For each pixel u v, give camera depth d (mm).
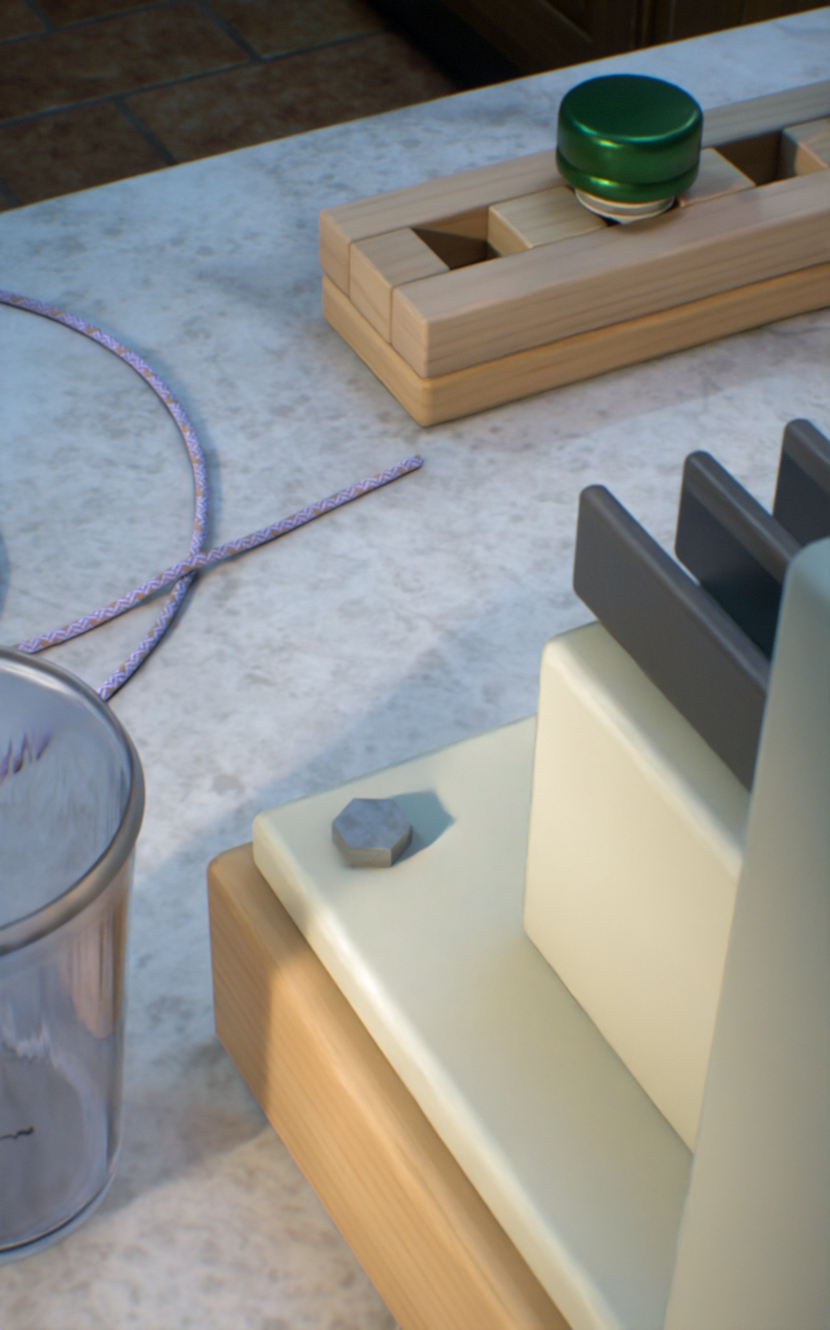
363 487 535
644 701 324
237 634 503
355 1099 367
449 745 401
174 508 532
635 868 328
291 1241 398
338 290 570
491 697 492
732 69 677
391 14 2538
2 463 542
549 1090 351
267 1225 400
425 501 536
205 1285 392
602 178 553
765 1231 269
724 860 306
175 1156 410
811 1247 260
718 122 597
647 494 540
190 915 449
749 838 245
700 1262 287
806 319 590
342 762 478
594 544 328
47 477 538
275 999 385
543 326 550
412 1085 359
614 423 558
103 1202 403
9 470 540
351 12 2554
